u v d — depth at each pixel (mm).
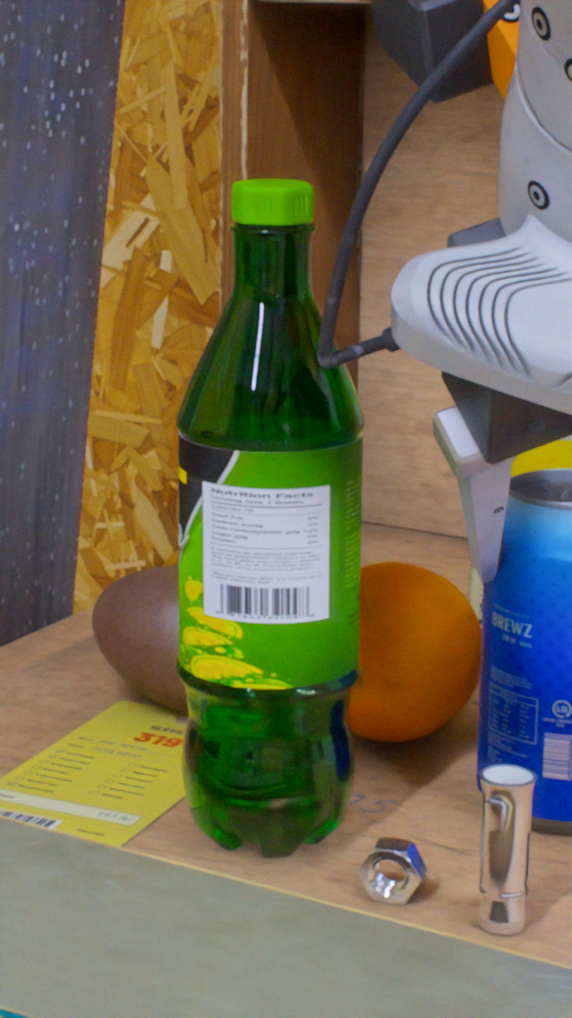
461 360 535
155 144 1202
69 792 772
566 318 526
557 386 528
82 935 616
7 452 908
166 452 1246
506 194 554
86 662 915
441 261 537
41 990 584
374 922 626
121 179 1219
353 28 1065
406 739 812
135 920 626
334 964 600
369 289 1110
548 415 617
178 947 609
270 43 997
